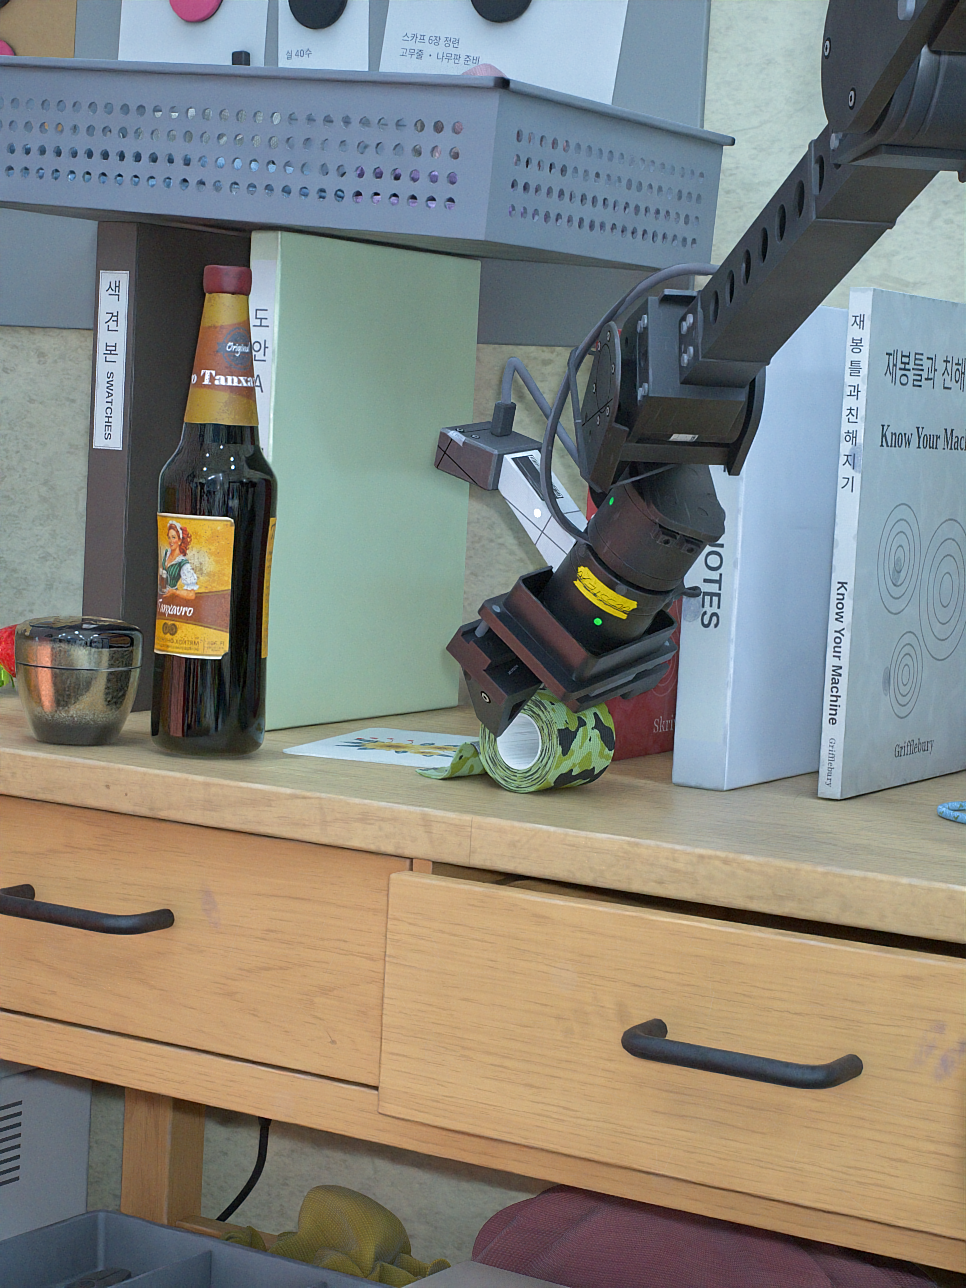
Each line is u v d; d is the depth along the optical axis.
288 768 1.473
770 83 1.726
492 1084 1.309
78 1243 1.797
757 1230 1.572
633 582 1.362
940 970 1.184
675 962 1.253
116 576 1.675
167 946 1.467
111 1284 1.750
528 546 1.836
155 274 1.674
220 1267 1.760
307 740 1.600
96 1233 1.812
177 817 1.434
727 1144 1.243
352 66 1.882
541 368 1.825
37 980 1.517
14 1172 1.915
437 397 1.765
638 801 1.417
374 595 1.721
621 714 1.581
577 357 1.337
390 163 1.511
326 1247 1.774
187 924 1.459
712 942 1.242
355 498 1.692
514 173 1.496
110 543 1.676
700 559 1.472
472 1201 1.885
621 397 1.320
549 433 1.353
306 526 1.648
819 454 1.539
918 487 1.514
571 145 1.543
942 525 1.551
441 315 1.760
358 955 1.401
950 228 1.667
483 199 1.479
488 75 1.617
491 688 1.386
